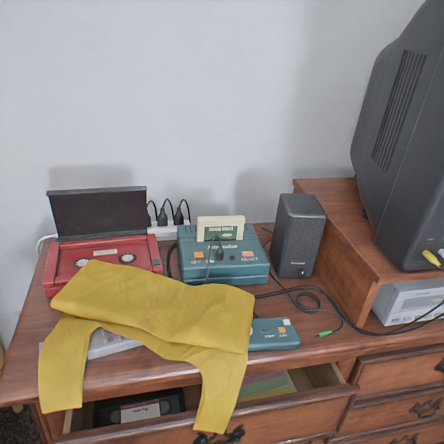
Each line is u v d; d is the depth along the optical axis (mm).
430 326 743
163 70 821
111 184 935
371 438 983
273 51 856
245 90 889
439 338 744
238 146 963
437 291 701
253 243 832
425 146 559
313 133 996
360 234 741
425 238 588
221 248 754
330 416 736
